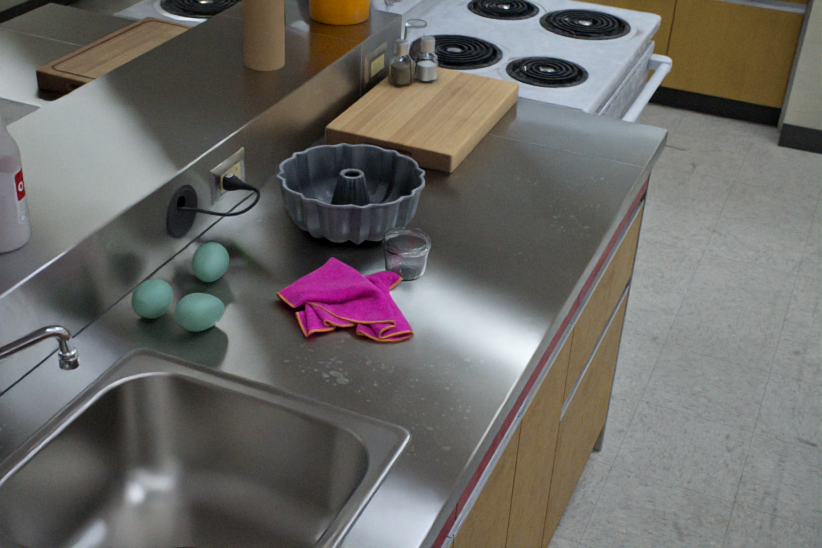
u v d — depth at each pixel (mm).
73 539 1613
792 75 4664
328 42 2461
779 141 4677
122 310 1808
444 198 2184
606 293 2419
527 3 3200
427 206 2154
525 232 2084
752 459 2986
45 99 2497
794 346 3443
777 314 3592
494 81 2591
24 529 1523
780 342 3458
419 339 1776
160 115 2096
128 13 2994
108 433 1658
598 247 2055
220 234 2028
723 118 4907
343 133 2328
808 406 3192
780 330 3515
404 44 2497
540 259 2003
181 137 2020
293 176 2094
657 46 4839
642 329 3485
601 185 2261
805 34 4448
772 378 3298
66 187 1840
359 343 1759
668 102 4989
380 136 2310
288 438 1632
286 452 1645
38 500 1538
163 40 2717
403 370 1705
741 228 4067
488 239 2056
